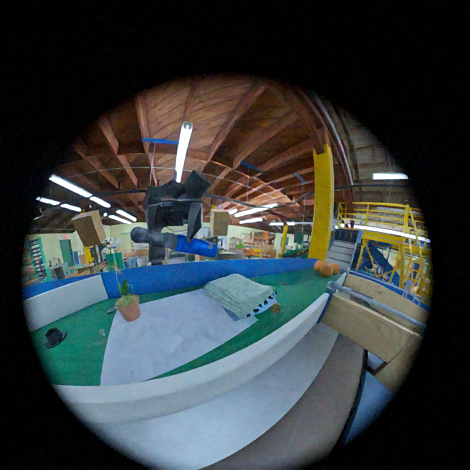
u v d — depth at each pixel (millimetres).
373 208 1899
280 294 379
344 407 53
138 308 214
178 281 379
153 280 332
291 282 506
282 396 95
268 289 296
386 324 81
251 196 3523
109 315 195
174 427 54
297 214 4436
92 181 1099
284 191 2709
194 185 230
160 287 352
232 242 8538
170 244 206
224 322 238
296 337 138
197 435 51
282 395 96
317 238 947
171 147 1119
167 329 199
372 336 102
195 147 1282
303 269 823
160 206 212
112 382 73
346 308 162
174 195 272
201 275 416
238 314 228
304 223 5932
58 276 1968
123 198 2787
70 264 2881
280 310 274
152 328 194
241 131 918
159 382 51
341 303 173
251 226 8919
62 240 2149
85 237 826
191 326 217
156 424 51
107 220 5341
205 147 1306
